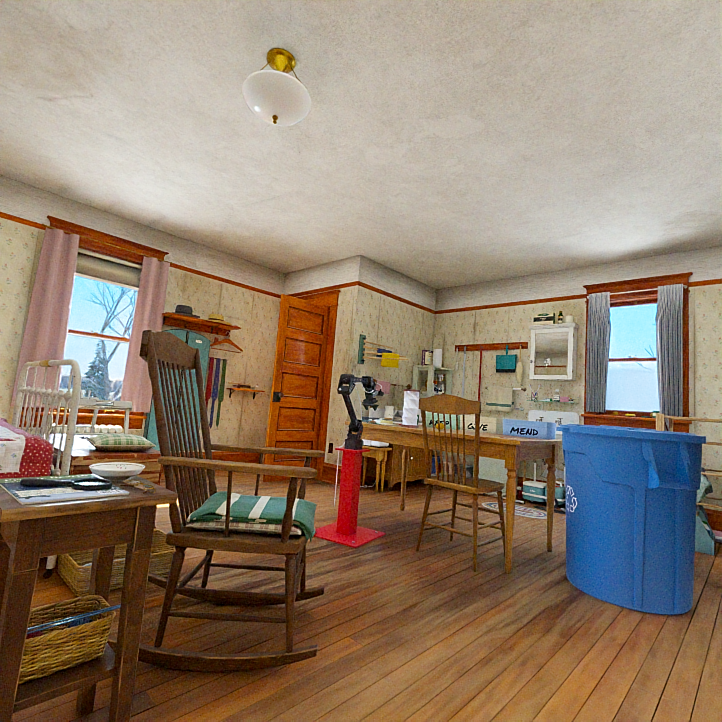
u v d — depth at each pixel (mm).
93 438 2425
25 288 3828
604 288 4607
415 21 1943
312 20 1978
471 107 2457
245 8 1944
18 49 2288
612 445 2158
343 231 4345
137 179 3601
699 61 2036
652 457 2044
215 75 2364
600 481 2196
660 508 2066
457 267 5146
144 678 1302
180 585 1493
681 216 3513
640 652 1678
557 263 4765
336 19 1964
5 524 986
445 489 4955
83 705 1138
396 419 4839
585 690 1412
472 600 2032
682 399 3995
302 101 2143
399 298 5468
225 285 5264
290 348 4778
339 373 4941
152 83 2463
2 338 3706
